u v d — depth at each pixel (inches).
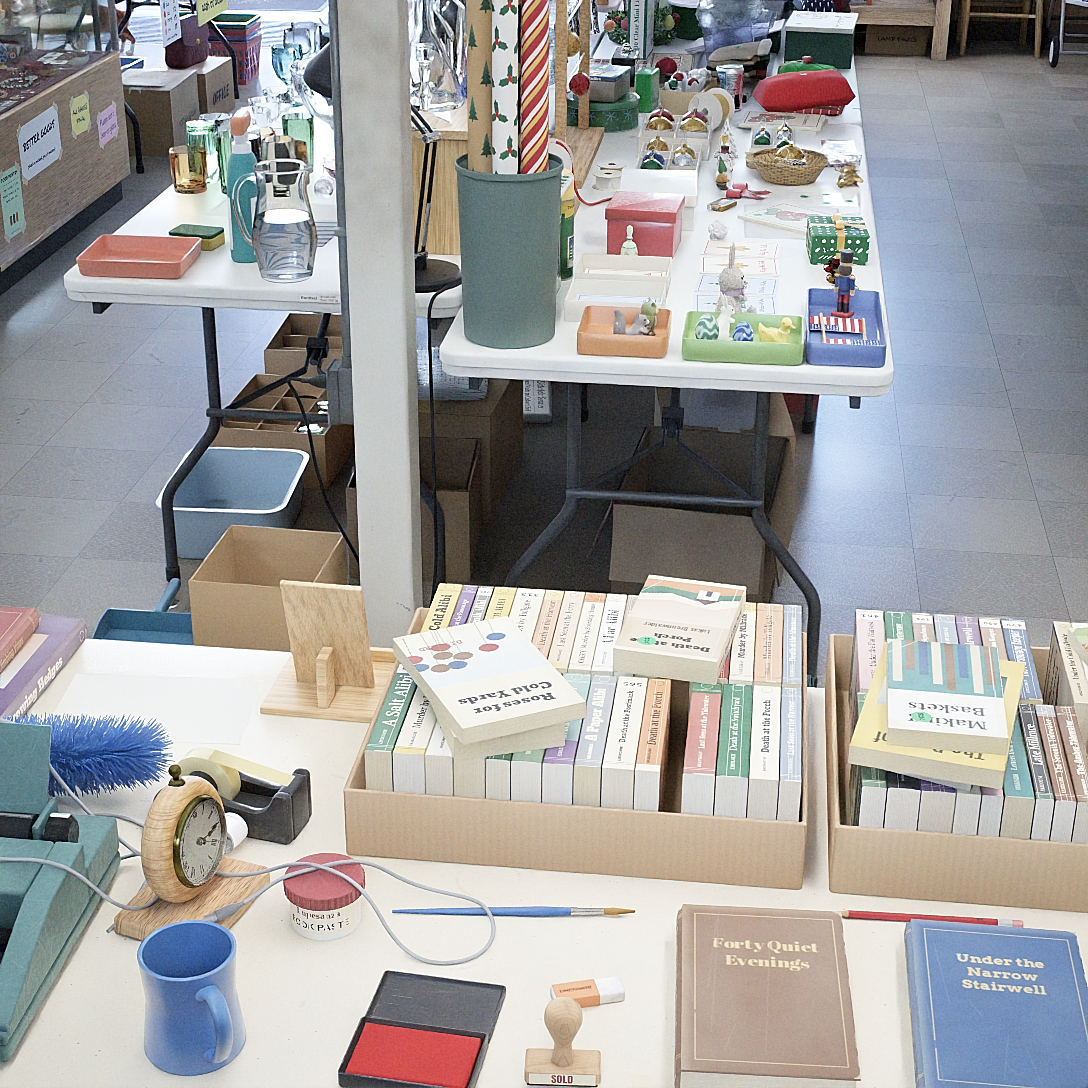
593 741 70.56
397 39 118.92
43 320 219.02
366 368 128.65
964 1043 60.16
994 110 324.88
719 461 158.08
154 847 64.93
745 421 169.86
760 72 201.20
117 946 66.28
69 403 194.79
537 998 63.87
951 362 207.98
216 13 302.71
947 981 62.98
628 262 138.20
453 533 156.00
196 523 159.27
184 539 160.23
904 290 231.65
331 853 68.18
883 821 68.91
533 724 69.28
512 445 176.21
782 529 147.65
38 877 64.18
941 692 69.88
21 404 194.44
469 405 166.49
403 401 129.35
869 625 79.19
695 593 79.47
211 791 67.52
